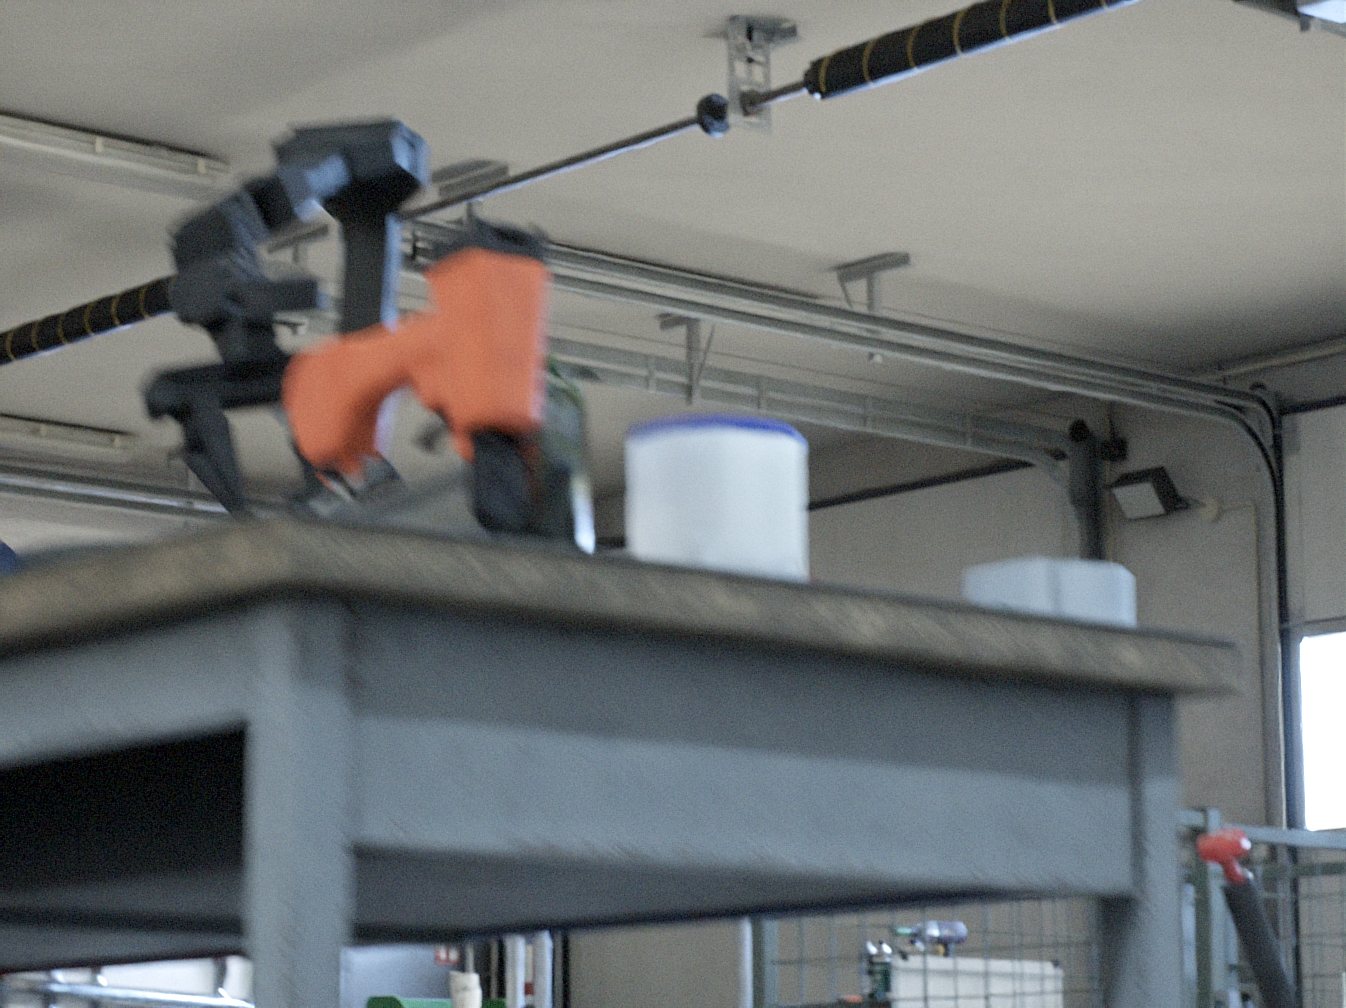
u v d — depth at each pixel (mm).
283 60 9607
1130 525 13588
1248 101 10016
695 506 2168
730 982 14924
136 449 14878
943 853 2233
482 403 2017
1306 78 9806
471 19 9264
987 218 11250
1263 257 11755
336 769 1930
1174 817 2372
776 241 11522
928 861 2223
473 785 1996
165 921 2735
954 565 14194
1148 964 2336
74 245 11549
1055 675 2295
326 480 2169
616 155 10525
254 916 1922
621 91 9893
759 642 2144
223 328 2487
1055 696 2319
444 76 9751
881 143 10411
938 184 10853
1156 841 2357
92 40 9433
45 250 11612
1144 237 11492
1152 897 2347
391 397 2127
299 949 1899
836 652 2188
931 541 14307
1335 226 11368
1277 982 3613
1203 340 12949
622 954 15470
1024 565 2358
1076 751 2325
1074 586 2356
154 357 13167
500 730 2014
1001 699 2286
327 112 10085
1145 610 13483
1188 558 13350
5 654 2161
